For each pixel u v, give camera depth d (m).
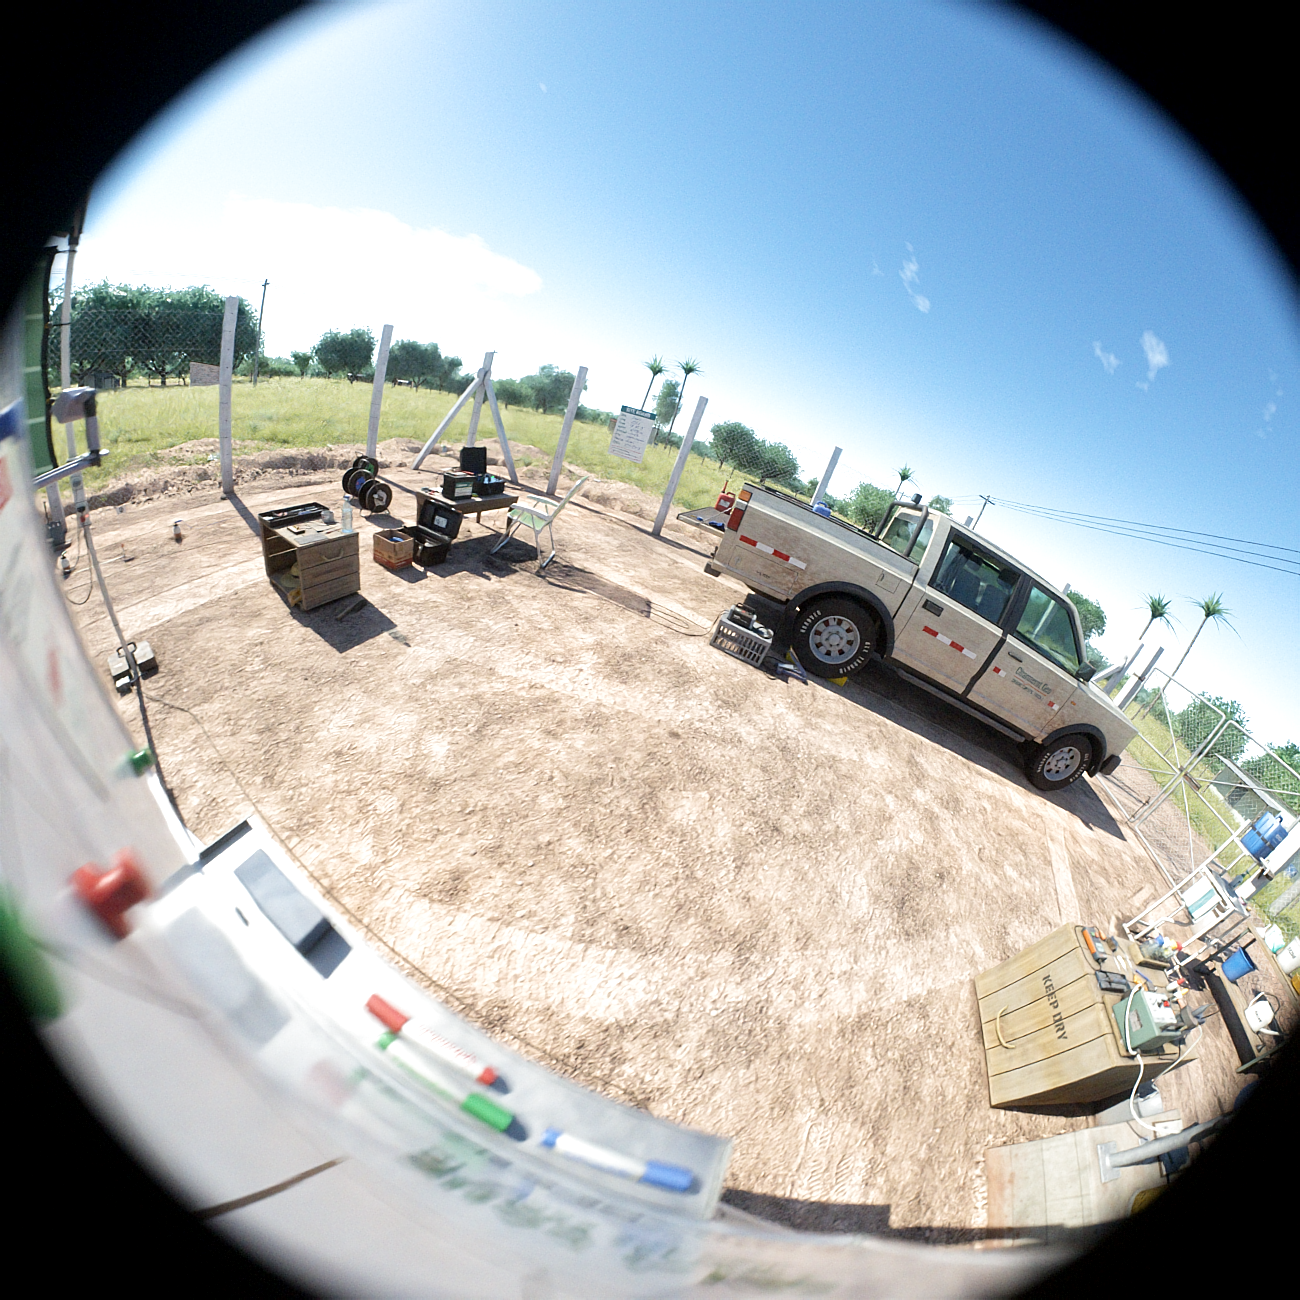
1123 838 2.641
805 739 2.531
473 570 3.047
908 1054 0.882
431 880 1.073
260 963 0.157
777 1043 0.911
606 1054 0.794
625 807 1.649
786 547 3.067
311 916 0.231
